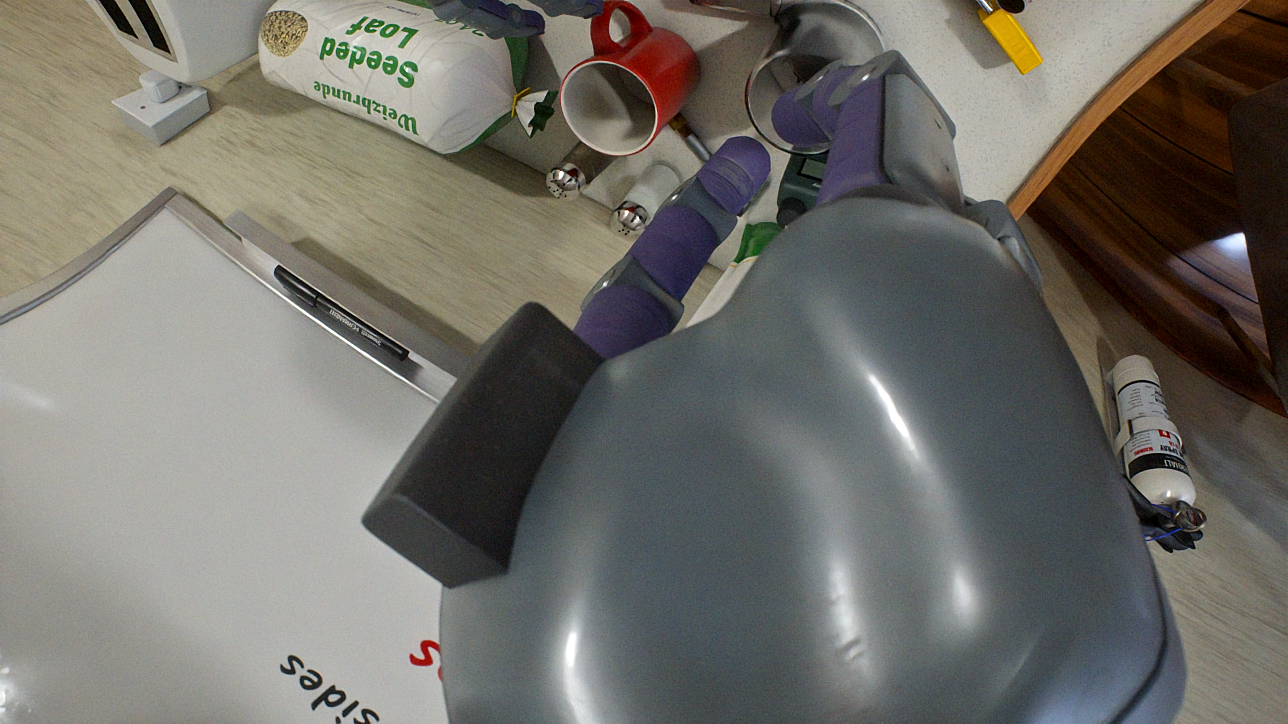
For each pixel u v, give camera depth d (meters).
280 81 0.467
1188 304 0.908
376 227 0.501
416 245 0.502
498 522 0.053
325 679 0.291
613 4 0.357
